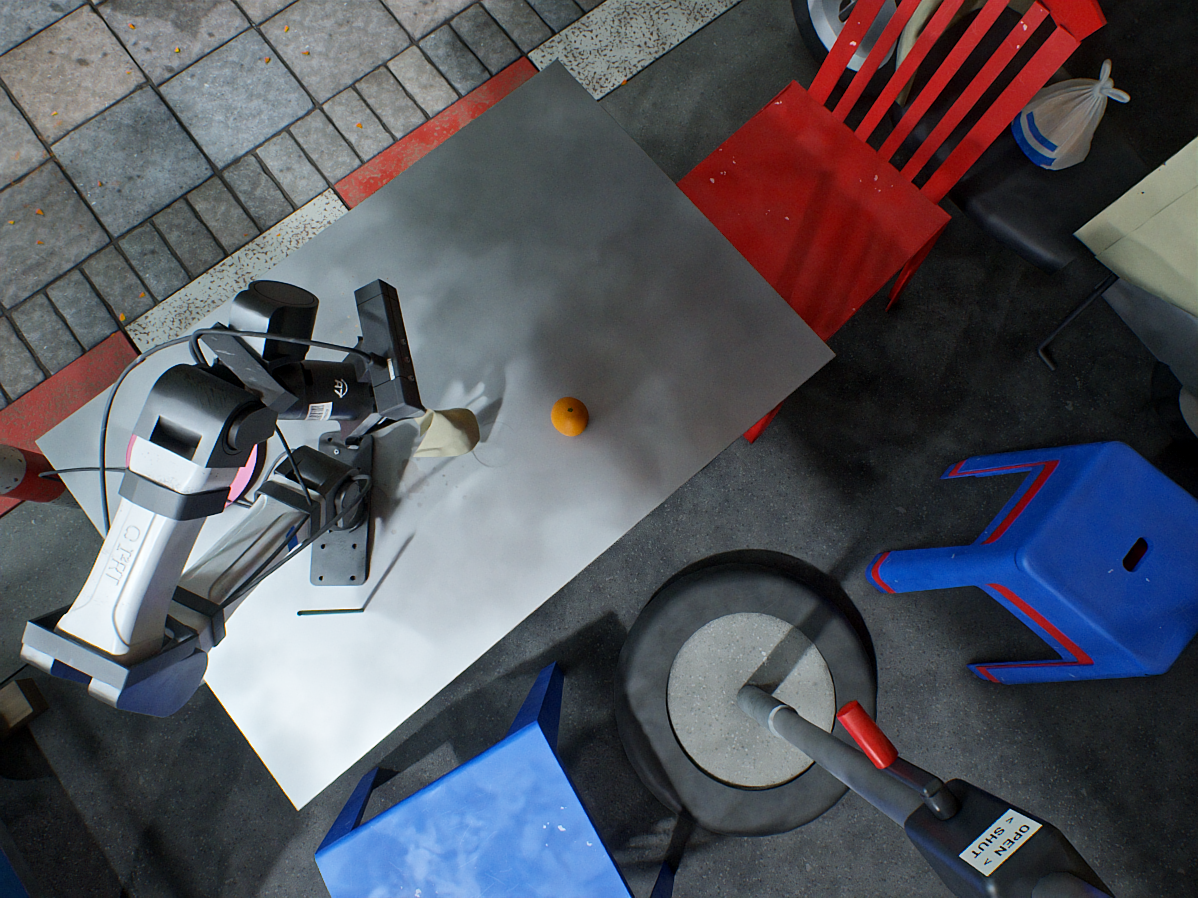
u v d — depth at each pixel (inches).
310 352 40.33
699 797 57.41
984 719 63.72
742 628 60.39
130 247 72.09
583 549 38.33
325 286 41.06
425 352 40.34
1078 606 44.99
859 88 53.47
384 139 74.27
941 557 54.37
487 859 46.16
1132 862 61.59
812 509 67.15
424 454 35.83
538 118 43.05
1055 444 68.32
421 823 46.45
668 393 39.92
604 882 46.08
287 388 25.62
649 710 58.63
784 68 75.72
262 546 30.18
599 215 41.89
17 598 65.55
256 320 24.09
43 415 68.69
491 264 41.32
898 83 51.40
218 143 74.20
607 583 65.88
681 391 39.94
